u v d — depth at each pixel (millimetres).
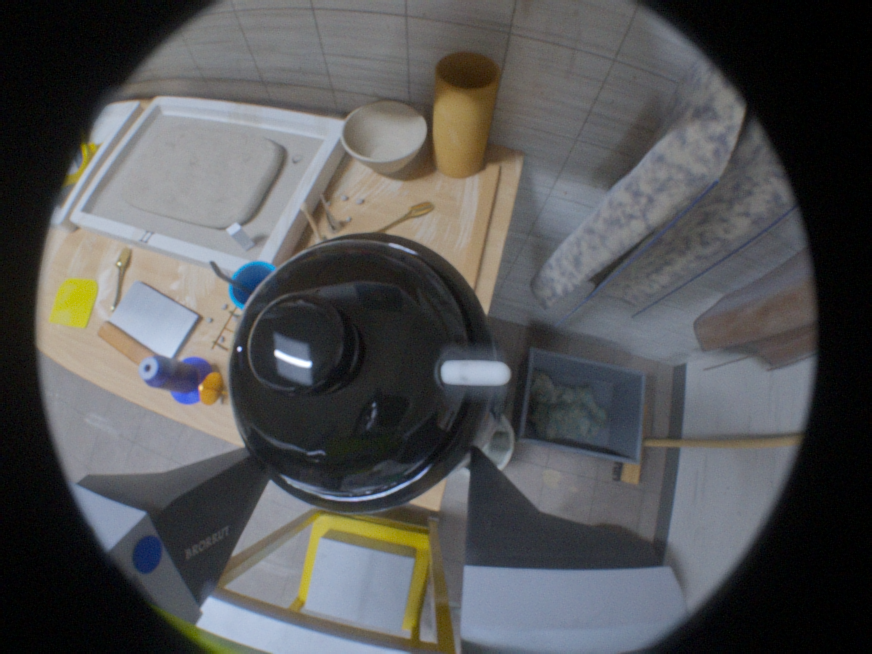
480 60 452
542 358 1210
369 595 831
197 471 93
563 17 379
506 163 596
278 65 557
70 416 1255
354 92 583
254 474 110
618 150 545
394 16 437
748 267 686
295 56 533
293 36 496
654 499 1192
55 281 524
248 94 635
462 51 465
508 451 1033
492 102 457
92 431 1241
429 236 549
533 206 742
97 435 1237
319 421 82
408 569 853
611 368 1144
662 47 365
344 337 74
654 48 372
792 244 565
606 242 528
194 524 82
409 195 573
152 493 78
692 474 1067
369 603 824
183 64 577
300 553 1134
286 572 1113
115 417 1263
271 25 480
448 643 405
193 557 80
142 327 487
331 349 72
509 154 603
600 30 379
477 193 575
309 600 823
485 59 446
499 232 552
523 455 1245
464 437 91
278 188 547
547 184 670
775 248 600
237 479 101
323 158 538
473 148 522
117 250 541
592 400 1256
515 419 1217
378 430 80
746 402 922
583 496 1200
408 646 385
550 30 401
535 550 62
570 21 381
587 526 68
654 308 983
